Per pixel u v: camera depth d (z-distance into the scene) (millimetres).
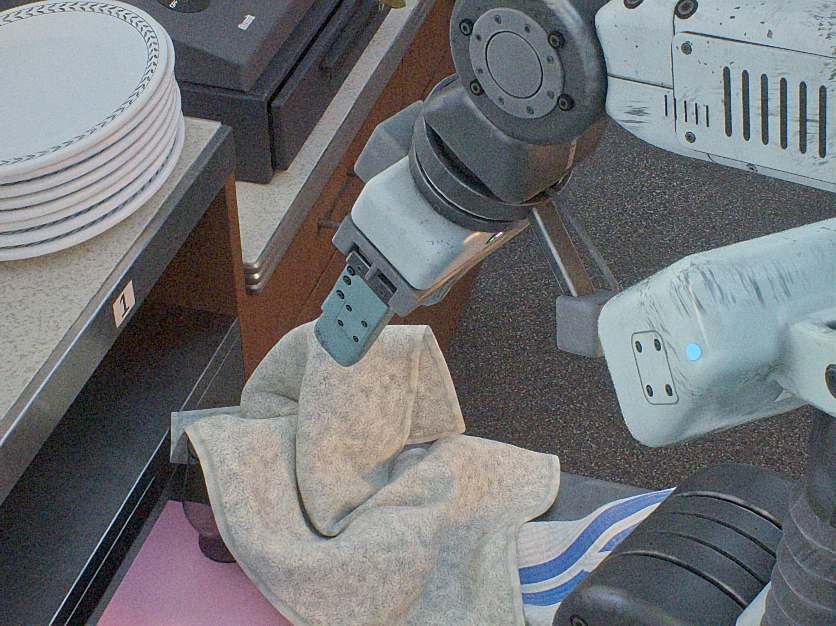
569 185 3186
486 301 2877
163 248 1235
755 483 677
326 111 1690
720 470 695
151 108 1198
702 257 402
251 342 1575
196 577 1196
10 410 1048
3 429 1032
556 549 1179
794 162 487
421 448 1314
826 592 424
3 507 1260
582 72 524
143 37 1267
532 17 527
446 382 1210
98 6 1307
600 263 599
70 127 1171
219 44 1504
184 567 1204
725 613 620
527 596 1156
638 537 671
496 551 1168
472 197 605
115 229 1216
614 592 635
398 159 651
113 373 1393
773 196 3152
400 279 640
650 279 418
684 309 398
